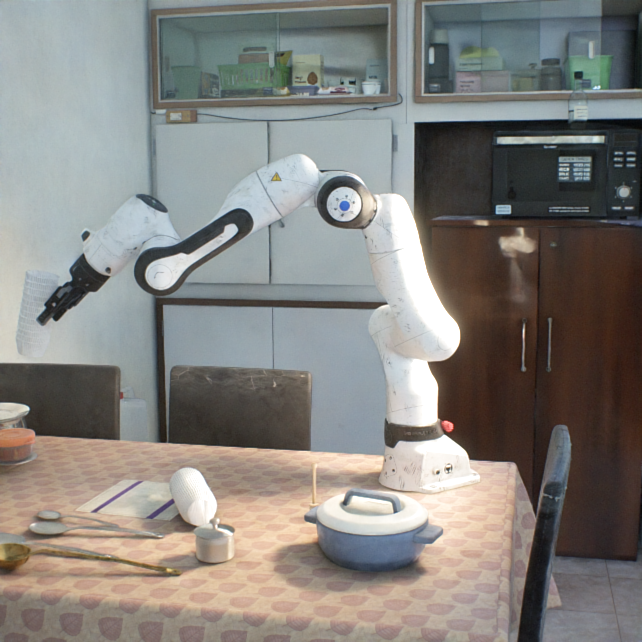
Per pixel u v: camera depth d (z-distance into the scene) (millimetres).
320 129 3643
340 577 1546
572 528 3481
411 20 3528
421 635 1352
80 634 1474
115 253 1892
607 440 3409
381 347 2024
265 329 3804
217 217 1853
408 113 3578
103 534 1744
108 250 1888
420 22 3505
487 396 3472
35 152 2927
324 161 3656
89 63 3269
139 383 3769
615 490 3427
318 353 3769
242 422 2423
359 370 3741
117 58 3490
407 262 1917
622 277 3320
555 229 3348
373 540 1543
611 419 3395
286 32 4077
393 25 3528
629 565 3434
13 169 2804
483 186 3985
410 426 1978
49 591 1494
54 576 1553
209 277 3817
